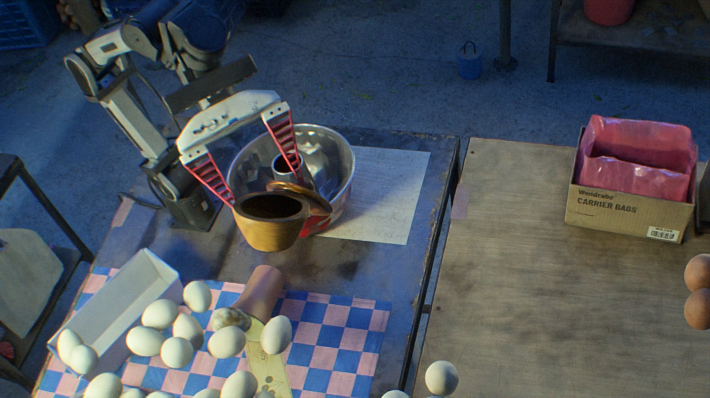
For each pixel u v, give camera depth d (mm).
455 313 1205
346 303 1217
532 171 1380
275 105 889
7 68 3045
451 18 3077
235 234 1304
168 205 1282
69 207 2516
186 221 1317
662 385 1128
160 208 1343
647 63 2903
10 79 2991
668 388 1125
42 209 2515
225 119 858
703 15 2719
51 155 2678
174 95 786
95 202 2525
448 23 3062
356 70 2893
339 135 1279
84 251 1984
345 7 3149
